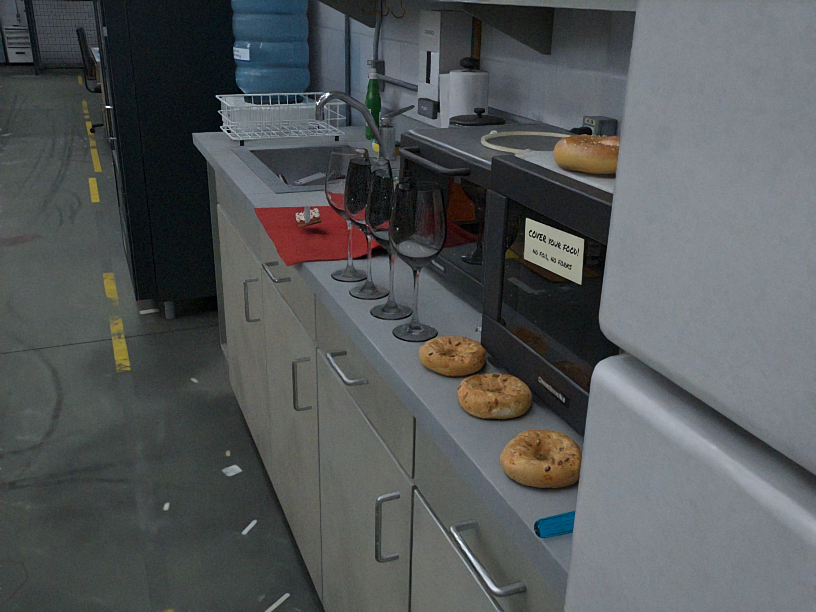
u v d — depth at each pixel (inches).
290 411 71.37
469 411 36.68
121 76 118.97
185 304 143.38
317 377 60.66
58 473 93.53
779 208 10.47
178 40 120.19
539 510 30.21
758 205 10.79
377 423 47.59
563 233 33.76
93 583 76.64
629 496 14.41
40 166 246.08
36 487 90.88
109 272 158.25
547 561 28.27
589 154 33.76
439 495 39.51
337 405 55.77
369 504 51.35
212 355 123.94
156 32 118.65
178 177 127.36
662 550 13.71
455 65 78.55
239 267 87.66
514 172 36.80
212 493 90.43
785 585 11.21
